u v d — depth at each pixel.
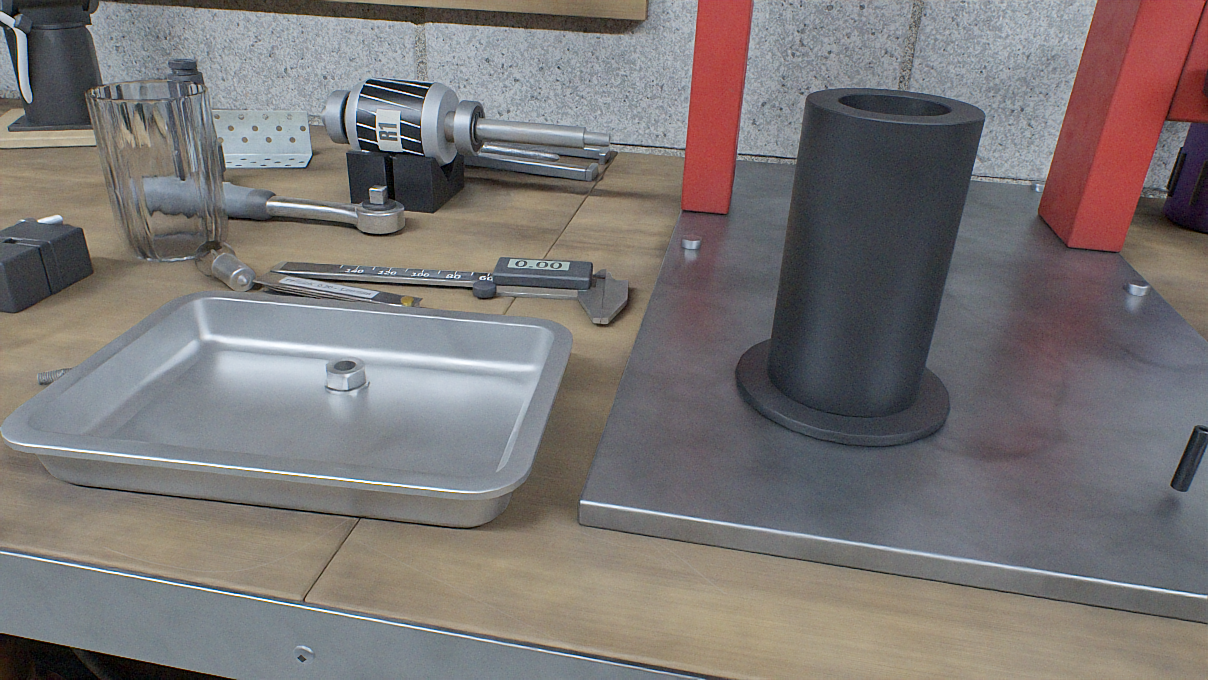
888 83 0.749
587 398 0.399
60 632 0.306
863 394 0.354
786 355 0.367
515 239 0.587
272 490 0.308
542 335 0.404
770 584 0.292
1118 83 0.528
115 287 0.491
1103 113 0.543
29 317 0.452
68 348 0.423
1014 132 0.747
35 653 1.124
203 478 0.309
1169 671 0.265
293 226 0.593
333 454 0.344
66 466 0.315
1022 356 0.429
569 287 0.495
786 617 0.279
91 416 0.349
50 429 0.328
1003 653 0.269
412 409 0.377
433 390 0.393
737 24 0.555
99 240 0.556
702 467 0.332
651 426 0.357
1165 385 0.408
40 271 0.467
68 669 1.114
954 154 0.312
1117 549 0.298
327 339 0.419
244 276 0.485
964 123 0.307
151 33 0.862
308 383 0.394
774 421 0.363
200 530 0.306
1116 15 0.541
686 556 0.304
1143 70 0.522
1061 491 0.327
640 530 0.311
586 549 0.305
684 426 0.358
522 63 0.803
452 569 0.293
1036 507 0.318
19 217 0.588
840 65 0.750
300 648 0.283
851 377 0.351
